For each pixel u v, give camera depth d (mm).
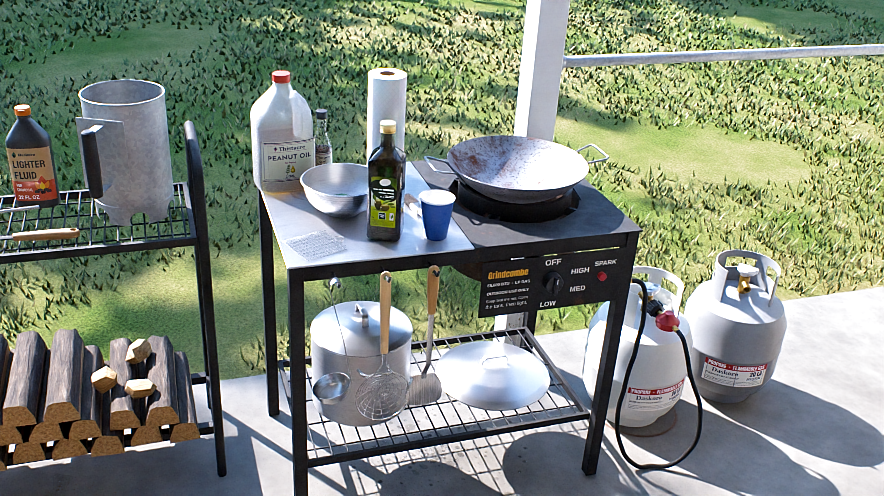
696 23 7605
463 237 2028
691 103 5587
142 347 2374
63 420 2140
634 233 2118
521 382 2459
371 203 1943
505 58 6257
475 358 2539
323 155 2225
